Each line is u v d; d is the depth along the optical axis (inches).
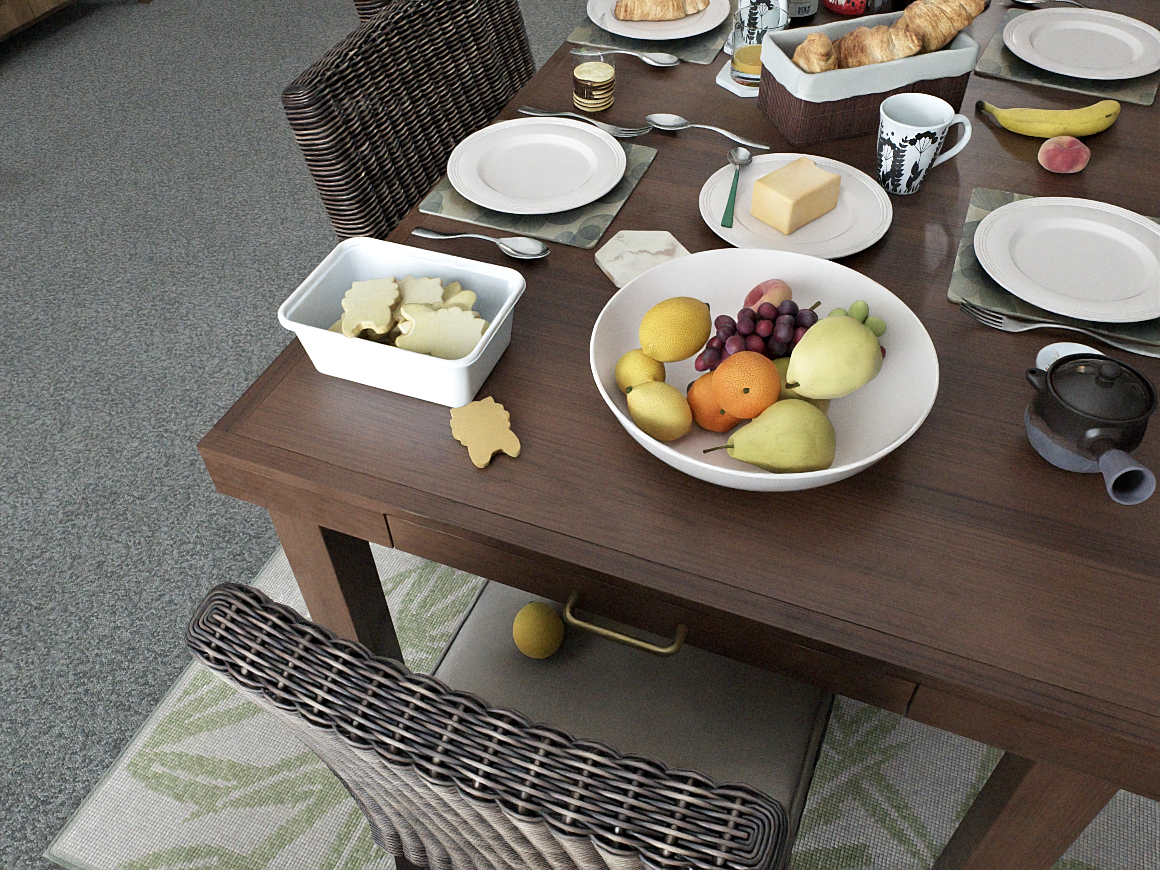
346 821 57.01
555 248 45.57
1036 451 35.99
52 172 108.24
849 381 32.77
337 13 135.93
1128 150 50.18
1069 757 29.92
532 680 41.42
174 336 88.25
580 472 35.79
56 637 66.44
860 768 58.49
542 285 43.63
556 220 46.84
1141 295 40.87
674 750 39.21
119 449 78.57
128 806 58.00
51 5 123.73
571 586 34.08
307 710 23.51
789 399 33.27
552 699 40.81
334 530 41.59
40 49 129.68
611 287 43.41
